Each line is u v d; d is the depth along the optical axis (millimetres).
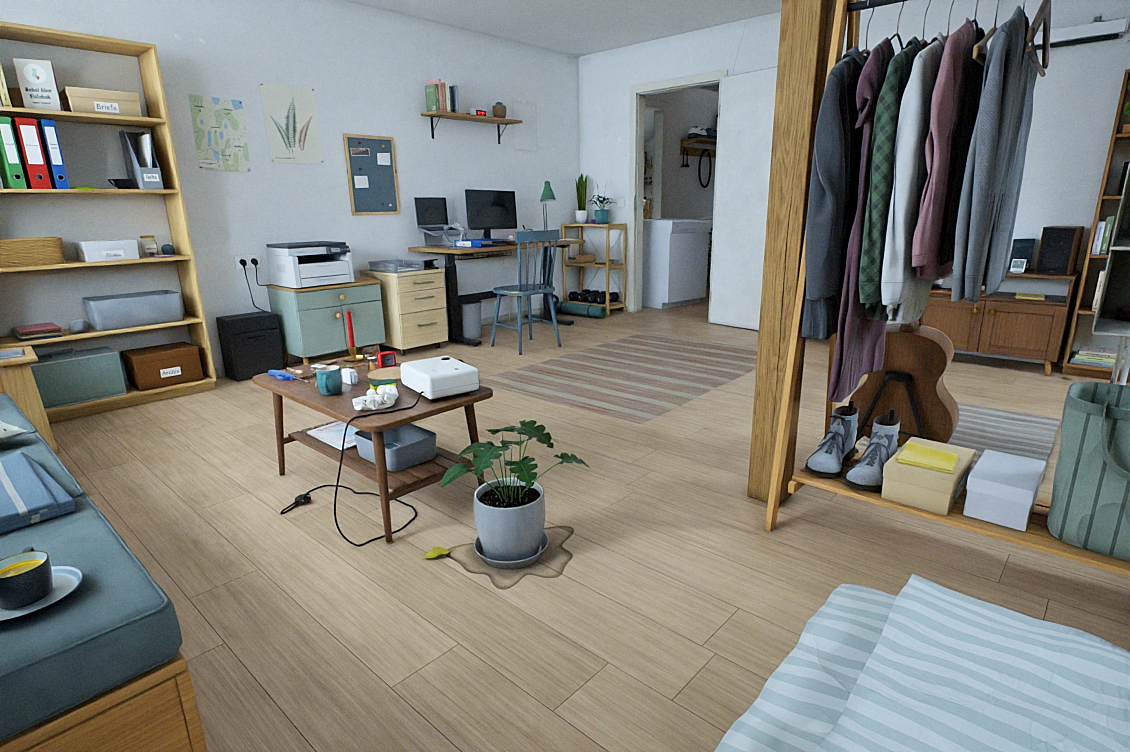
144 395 3464
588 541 1973
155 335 3667
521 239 4234
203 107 3669
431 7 4345
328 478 2466
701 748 1218
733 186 5031
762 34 4705
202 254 3802
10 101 2980
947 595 704
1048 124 3702
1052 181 3746
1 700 868
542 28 4911
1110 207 3589
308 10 4013
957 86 1483
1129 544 1487
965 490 1881
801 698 593
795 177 1893
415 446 2132
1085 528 1540
